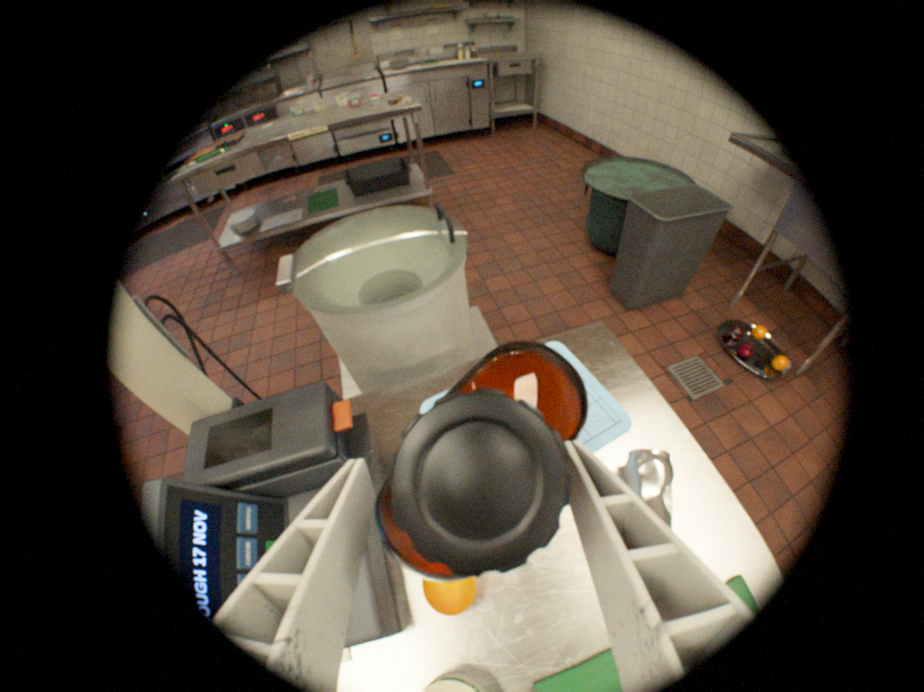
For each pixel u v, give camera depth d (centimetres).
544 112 425.6
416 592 39.1
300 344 194.3
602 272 218.7
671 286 188.2
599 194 202.0
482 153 371.7
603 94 309.0
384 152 401.2
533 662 33.6
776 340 173.7
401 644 35.5
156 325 35.6
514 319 195.9
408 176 255.3
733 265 218.2
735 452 136.1
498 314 199.4
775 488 123.9
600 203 205.0
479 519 5.1
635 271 175.1
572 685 30.8
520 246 243.3
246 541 32.0
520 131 420.4
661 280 180.0
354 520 7.6
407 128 264.9
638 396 54.8
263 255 264.2
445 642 35.5
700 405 152.2
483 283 218.7
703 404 152.4
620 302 198.6
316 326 203.2
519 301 205.6
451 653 34.7
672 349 174.5
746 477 129.0
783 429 140.1
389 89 334.0
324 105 223.5
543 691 30.7
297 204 258.1
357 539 7.7
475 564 5.1
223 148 195.5
